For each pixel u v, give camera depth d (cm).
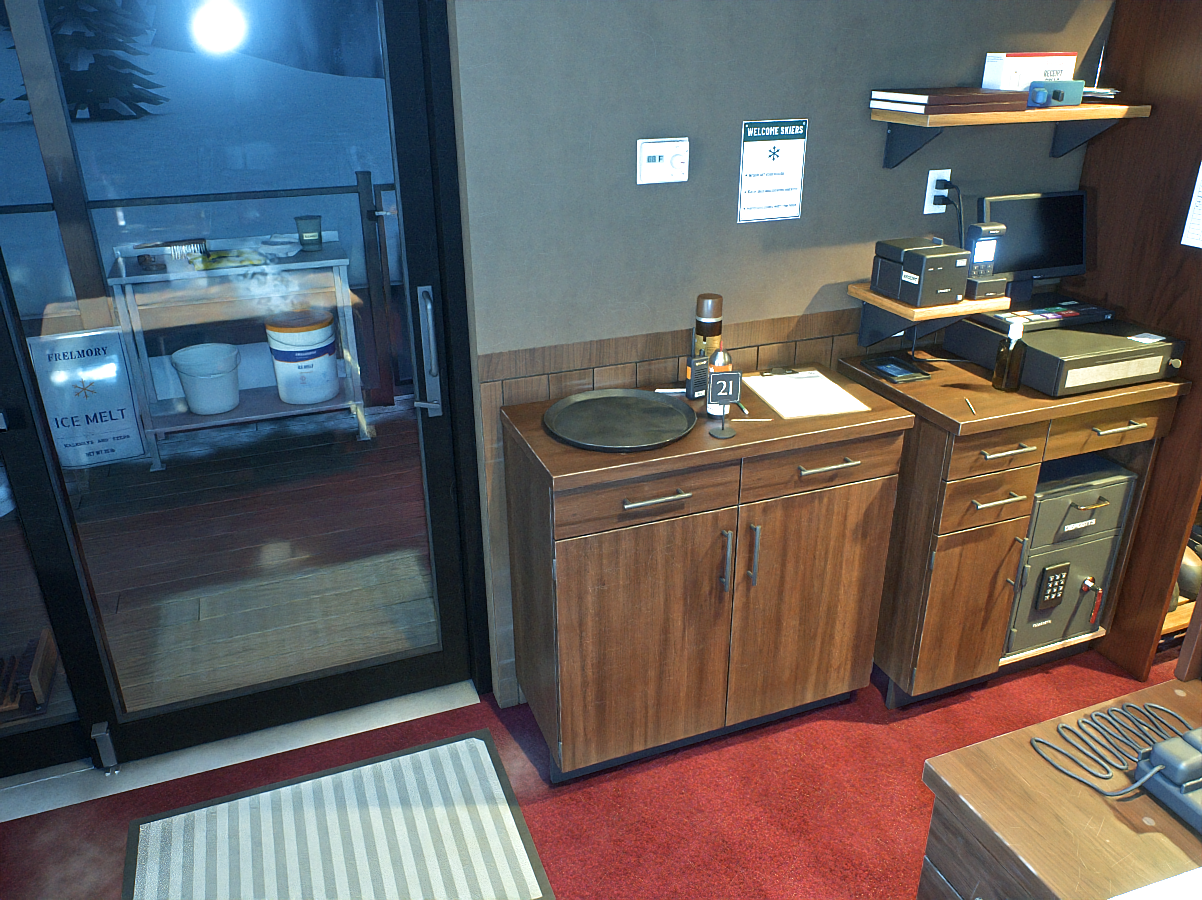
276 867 211.3
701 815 225.6
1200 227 233.2
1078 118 228.7
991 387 236.0
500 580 244.6
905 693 260.3
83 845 217.9
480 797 230.3
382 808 227.2
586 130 207.2
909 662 248.2
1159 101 238.4
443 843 217.3
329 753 245.4
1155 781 108.7
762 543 220.0
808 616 235.2
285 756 244.5
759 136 222.9
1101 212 259.6
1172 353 236.4
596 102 205.6
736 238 231.5
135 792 233.1
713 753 244.9
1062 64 235.8
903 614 247.4
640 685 223.1
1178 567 255.4
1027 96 220.8
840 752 245.1
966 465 223.6
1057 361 225.1
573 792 232.6
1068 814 107.7
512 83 197.4
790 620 233.4
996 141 249.1
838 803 229.0
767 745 247.6
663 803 229.2
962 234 242.1
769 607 229.0
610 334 228.8
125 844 218.2
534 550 215.7
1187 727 121.0
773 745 247.6
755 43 213.8
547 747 247.2
